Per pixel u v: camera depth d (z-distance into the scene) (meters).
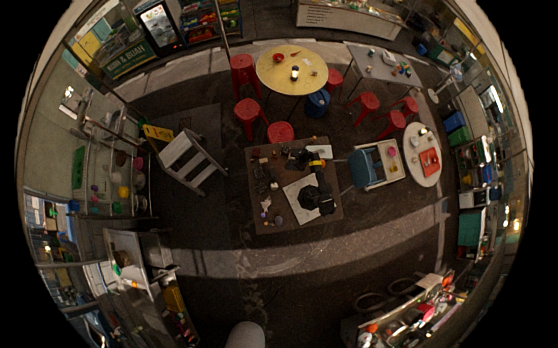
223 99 2.520
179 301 1.662
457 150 2.132
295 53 1.819
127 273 1.183
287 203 1.488
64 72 0.484
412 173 1.537
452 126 2.201
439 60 2.807
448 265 1.841
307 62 1.803
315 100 2.093
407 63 1.905
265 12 3.079
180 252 2.049
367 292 1.903
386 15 2.055
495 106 1.546
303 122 2.437
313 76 1.759
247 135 2.262
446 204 2.149
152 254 1.769
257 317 1.847
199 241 2.094
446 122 2.375
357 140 2.388
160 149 2.358
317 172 1.048
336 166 2.309
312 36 2.858
